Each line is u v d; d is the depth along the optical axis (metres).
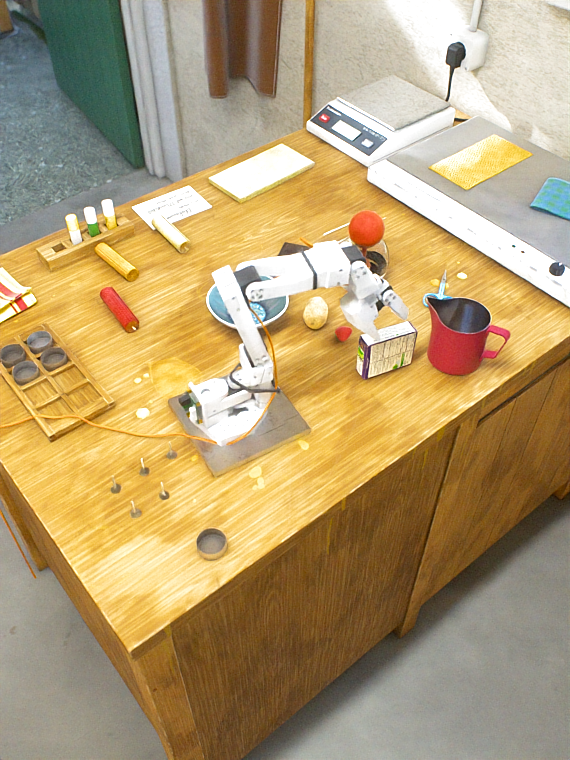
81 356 1.167
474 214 1.352
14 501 1.617
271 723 1.456
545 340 1.188
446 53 1.562
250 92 2.327
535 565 1.852
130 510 0.975
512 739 1.576
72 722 1.602
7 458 1.033
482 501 1.494
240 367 1.150
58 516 0.969
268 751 1.561
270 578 1.016
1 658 1.697
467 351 1.096
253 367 0.992
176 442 1.051
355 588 1.291
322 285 0.914
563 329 1.206
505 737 1.579
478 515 1.539
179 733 1.133
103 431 1.065
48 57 3.802
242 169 1.511
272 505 0.980
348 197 1.462
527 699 1.632
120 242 1.365
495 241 1.298
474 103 1.657
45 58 3.794
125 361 1.159
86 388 1.110
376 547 1.232
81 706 1.624
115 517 0.968
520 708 1.619
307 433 1.058
